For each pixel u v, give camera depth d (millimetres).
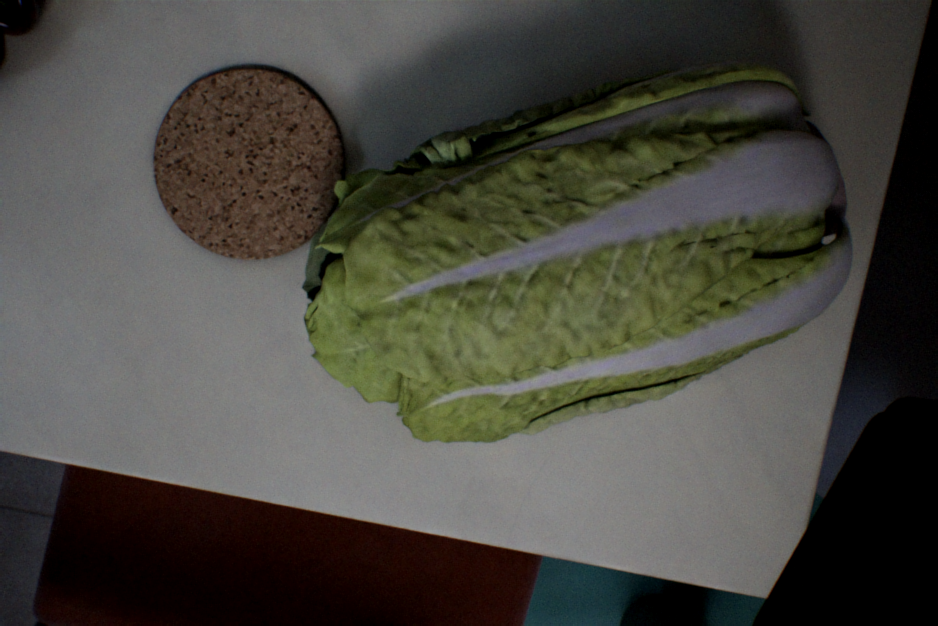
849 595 77
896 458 73
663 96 397
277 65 496
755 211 373
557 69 493
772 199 373
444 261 382
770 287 384
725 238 373
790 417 507
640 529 514
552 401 404
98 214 504
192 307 508
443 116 496
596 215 375
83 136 501
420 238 386
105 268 507
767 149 376
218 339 509
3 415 515
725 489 511
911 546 71
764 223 374
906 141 685
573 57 492
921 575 69
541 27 491
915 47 488
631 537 514
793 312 395
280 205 496
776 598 86
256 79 490
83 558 813
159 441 515
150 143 501
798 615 83
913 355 614
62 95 499
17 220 506
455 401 402
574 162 384
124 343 510
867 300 698
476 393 398
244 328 508
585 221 375
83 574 814
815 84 491
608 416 509
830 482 701
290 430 513
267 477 516
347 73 495
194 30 495
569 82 493
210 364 511
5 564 1293
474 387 396
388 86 495
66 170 503
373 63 494
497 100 495
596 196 378
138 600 815
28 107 500
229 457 515
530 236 377
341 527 806
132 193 503
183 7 494
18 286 509
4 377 514
